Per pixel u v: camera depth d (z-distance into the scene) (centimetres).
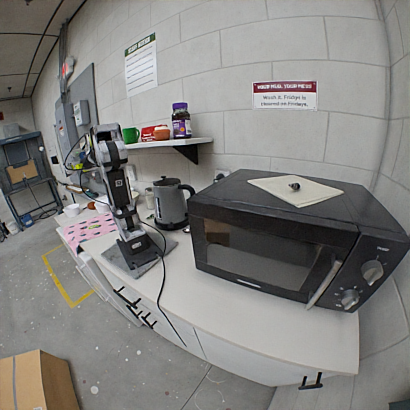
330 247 24.8
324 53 33.5
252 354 30.0
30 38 61.6
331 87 38.8
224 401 50.3
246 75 50.2
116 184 43.6
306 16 27.9
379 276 19.4
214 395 54.2
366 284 23.2
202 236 39.3
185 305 37.3
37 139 239.1
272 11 31.5
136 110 82.7
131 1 45.0
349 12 19.8
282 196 34.9
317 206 30.1
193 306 37.0
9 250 158.9
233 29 41.4
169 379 63.1
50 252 168.9
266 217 28.8
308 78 41.0
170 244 59.5
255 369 38.3
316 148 51.4
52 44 90.5
